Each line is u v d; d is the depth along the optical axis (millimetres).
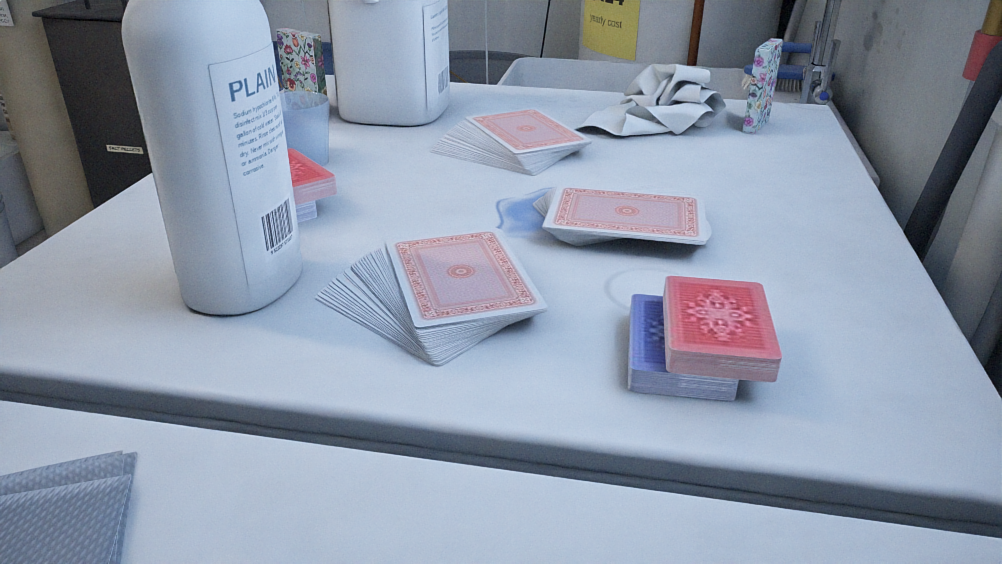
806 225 660
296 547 356
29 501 369
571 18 2326
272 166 508
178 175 474
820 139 853
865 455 413
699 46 1788
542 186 729
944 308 545
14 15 2313
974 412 445
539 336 509
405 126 877
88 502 369
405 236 635
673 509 378
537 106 948
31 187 2635
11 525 356
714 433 427
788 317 532
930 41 981
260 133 489
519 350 495
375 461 405
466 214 673
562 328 517
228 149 472
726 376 443
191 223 489
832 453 414
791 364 484
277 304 540
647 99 886
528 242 627
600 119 893
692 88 850
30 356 484
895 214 1048
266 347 495
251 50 468
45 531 353
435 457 444
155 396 461
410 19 814
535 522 370
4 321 518
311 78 880
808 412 444
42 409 439
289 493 385
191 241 497
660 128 855
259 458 406
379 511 375
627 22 1813
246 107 473
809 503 412
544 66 1610
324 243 622
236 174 481
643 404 448
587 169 768
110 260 594
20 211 2708
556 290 561
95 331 509
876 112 1181
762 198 710
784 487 408
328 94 983
